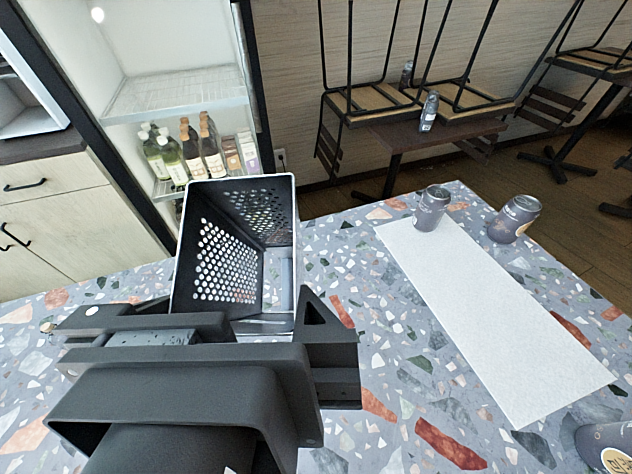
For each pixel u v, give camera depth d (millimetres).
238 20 649
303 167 1871
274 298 568
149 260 1421
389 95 1302
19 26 592
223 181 182
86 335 126
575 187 1953
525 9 1509
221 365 93
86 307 132
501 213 601
